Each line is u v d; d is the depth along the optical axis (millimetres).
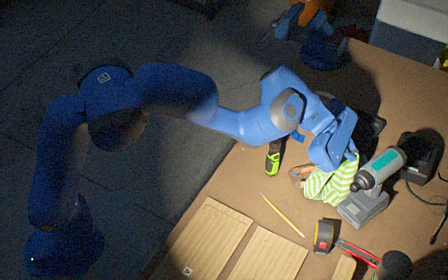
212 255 1442
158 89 1158
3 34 3299
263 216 1534
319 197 1549
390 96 1806
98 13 3423
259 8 3462
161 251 1469
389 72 1871
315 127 1360
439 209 1553
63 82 3072
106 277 1630
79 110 1202
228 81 3085
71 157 1266
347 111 1494
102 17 3401
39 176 1384
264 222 1523
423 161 1575
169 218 2558
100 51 3222
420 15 2280
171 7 3463
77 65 3152
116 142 1155
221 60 3185
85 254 1606
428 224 1524
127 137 1158
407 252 1473
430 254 1470
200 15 3420
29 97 3003
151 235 2505
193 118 1232
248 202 1561
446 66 1943
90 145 2810
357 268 1444
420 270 1443
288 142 1690
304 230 1509
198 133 2861
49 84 3062
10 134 2850
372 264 1438
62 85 3058
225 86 3062
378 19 2396
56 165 1282
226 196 1572
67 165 1286
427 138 1703
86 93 1205
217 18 3404
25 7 3448
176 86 1171
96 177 2693
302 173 1622
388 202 1565
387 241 1492
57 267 1602
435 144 1654
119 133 1145
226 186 1593
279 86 1356
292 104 1334
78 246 1580
